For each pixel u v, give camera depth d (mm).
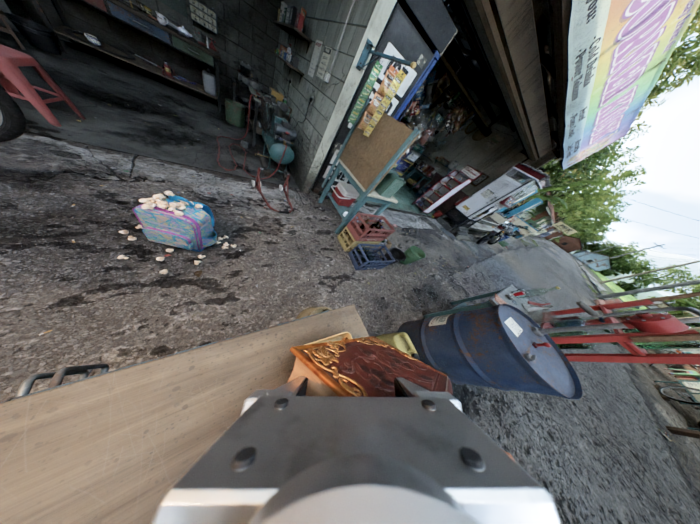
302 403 77
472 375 973
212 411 230
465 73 3050
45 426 175
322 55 1688
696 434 2538
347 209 2247
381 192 1634
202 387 241
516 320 1059
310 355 142
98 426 188
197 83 2881
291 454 51
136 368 225
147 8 2122
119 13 1939
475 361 941
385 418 68
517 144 3964
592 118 2249
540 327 1112
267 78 3122
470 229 5837
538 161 3751
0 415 169
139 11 2019
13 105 718
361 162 1595
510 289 1677
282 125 1935
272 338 320
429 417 69
